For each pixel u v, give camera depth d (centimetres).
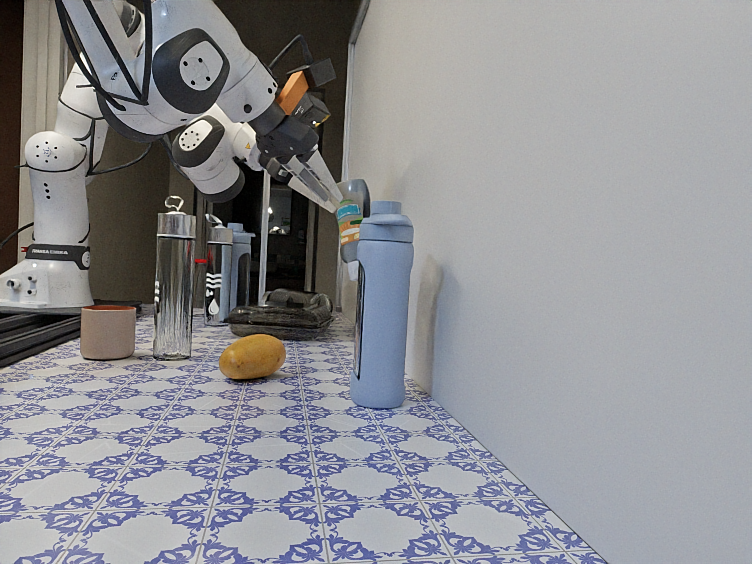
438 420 61.2
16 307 113.9
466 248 60.8
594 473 34.8
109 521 34.8
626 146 33.1
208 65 66.0
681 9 29.0
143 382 70.9
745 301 24.1
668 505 28.2
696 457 26.5
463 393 59.5
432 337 72.4
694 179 27.5
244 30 334.8
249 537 33.8
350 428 56.5
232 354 71.5
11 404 58.3
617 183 33.8
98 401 61.2
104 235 224.6
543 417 41.7
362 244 64.6
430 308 74.0
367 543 33.8
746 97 24.6
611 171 34.5
